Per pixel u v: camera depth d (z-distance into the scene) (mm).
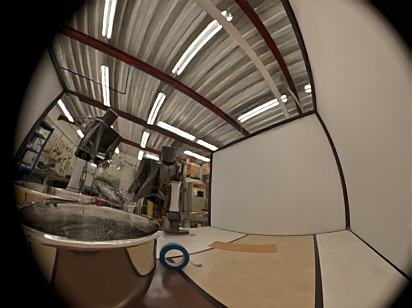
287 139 666
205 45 1221
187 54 1210
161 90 2087
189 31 886
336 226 317
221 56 1455
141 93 1971
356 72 80
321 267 138
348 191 304
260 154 789
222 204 902
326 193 415
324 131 483
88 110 1579
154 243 107
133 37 650
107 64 834
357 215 206
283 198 589
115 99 1792
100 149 196
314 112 541
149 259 84
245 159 871
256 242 468
